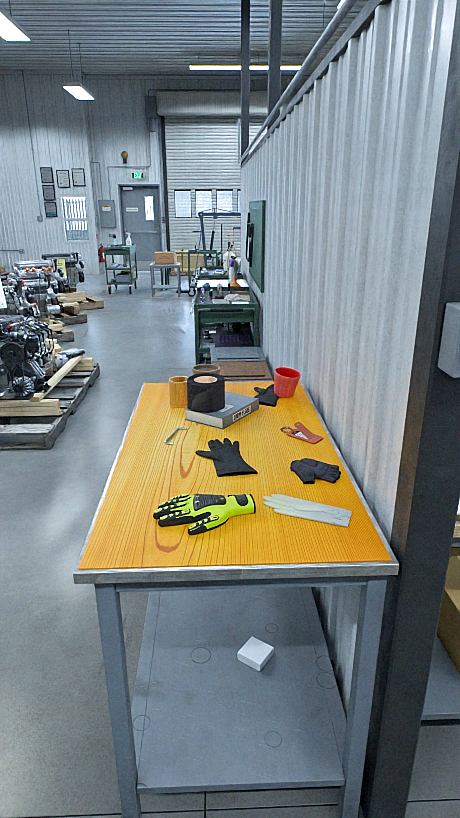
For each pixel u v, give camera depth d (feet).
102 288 37.175
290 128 9.005
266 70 40.028
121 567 3.735
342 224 5.490
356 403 5.199
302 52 35.273
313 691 5.560
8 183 42.193
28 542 9.060
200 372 7.047
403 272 3.868
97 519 4.308
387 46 4.124
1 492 10.652
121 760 4.493
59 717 5.952
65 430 13.592
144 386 7.487
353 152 5.062
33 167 41.904
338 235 5.546
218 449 5.468
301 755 4.913
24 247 44.010
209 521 4.120
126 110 41.997
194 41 32.900
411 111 3.592
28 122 40.664
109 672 4.136
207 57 36.453
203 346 14.530
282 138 9.845
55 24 29.710
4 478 11.202
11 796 5.156
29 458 12.087
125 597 7.774
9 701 6.147
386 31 4.137
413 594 3.869
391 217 3.907
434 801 5.096
